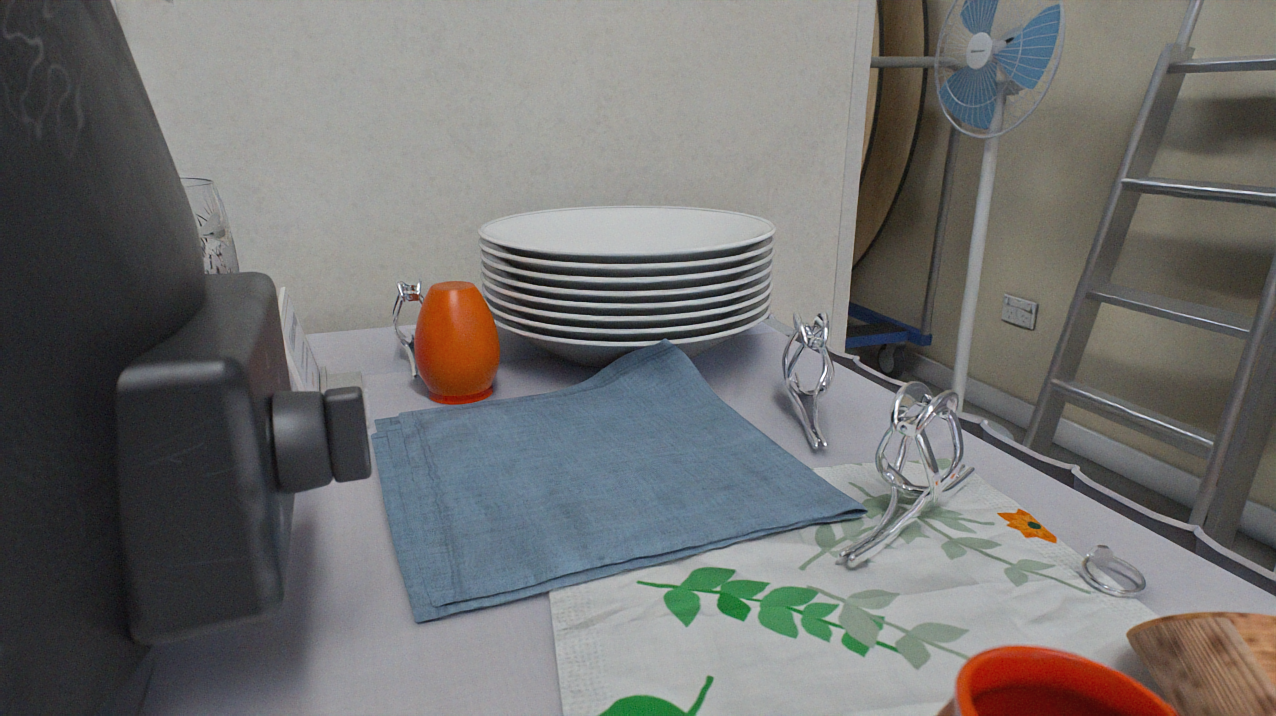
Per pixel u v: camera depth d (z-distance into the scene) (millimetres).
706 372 524
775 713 235
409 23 618
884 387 531
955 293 2508
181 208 226
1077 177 2056
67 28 182
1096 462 2078
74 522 176
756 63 722
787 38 725
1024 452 421
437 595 284
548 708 239
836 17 735
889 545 323
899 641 267
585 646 264
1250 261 1694
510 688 247
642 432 420
